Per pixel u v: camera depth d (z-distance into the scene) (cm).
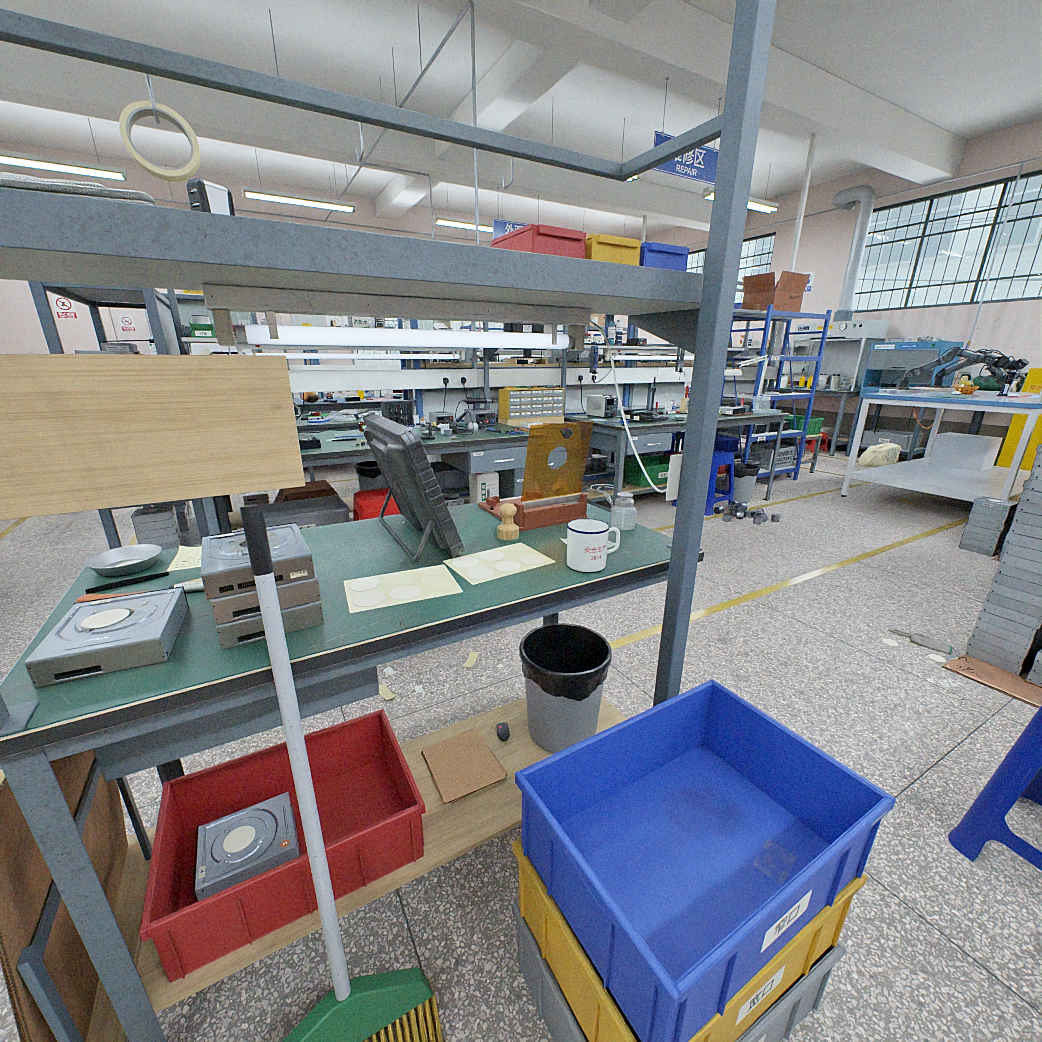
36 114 463.0
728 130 73.0
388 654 78.3
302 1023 73.7
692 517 91.9
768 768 94.0
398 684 180.9
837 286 641.7
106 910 67.9
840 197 588.5
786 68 369.9
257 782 108.7
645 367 415.4
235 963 82.2
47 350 583.8
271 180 633.1
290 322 699.0
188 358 55.4
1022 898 109.4
